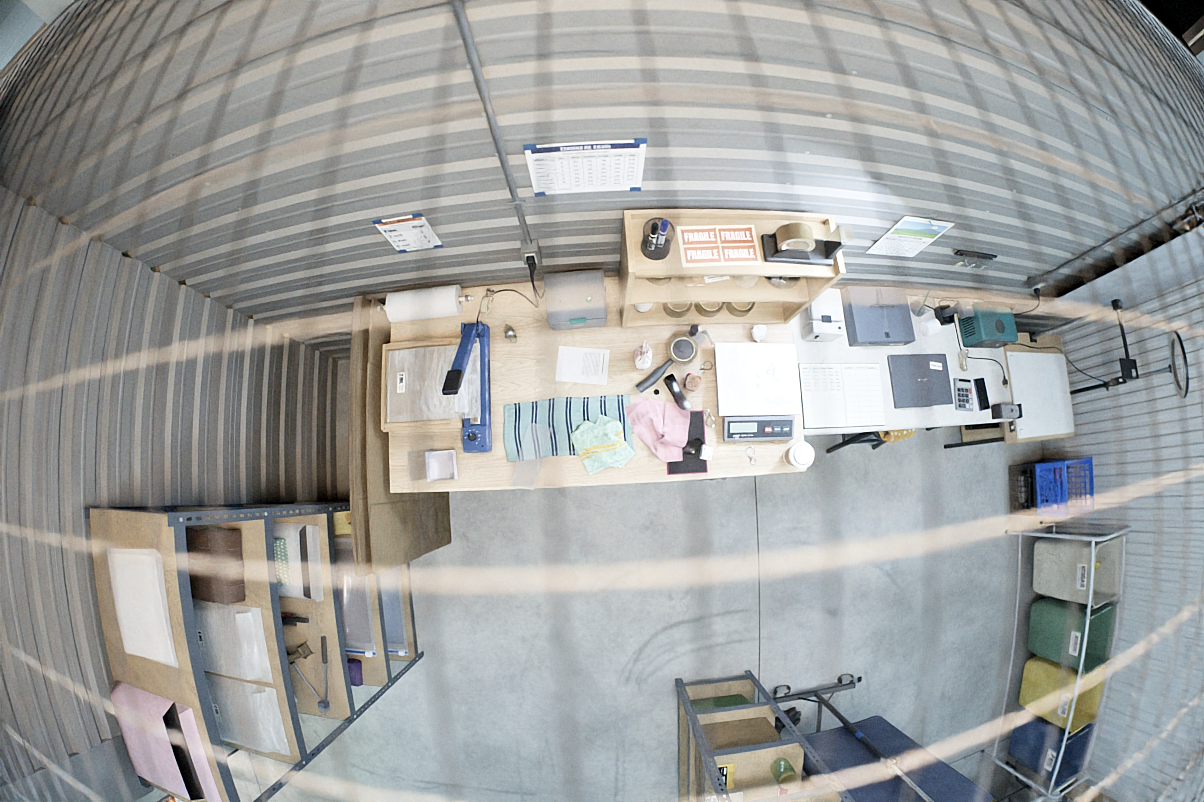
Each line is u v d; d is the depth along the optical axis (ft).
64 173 2.050
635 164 3.650
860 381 6.176
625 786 7.891
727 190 4.060
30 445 2.368
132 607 2.850
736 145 3.382
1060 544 6.705
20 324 2.187
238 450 5.800
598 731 8.037
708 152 3.539
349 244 4.570
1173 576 4.309
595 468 5.587
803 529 8.389
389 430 5.444
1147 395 5.243
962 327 6.174
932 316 6.307
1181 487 4.346
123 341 3.613
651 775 7.912
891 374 6.165
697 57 2.518
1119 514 5.963
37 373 2.448
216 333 5.260
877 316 6.010
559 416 5.676
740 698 7.454
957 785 4.001
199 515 3.322
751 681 7.727
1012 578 0.552
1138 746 3.935
